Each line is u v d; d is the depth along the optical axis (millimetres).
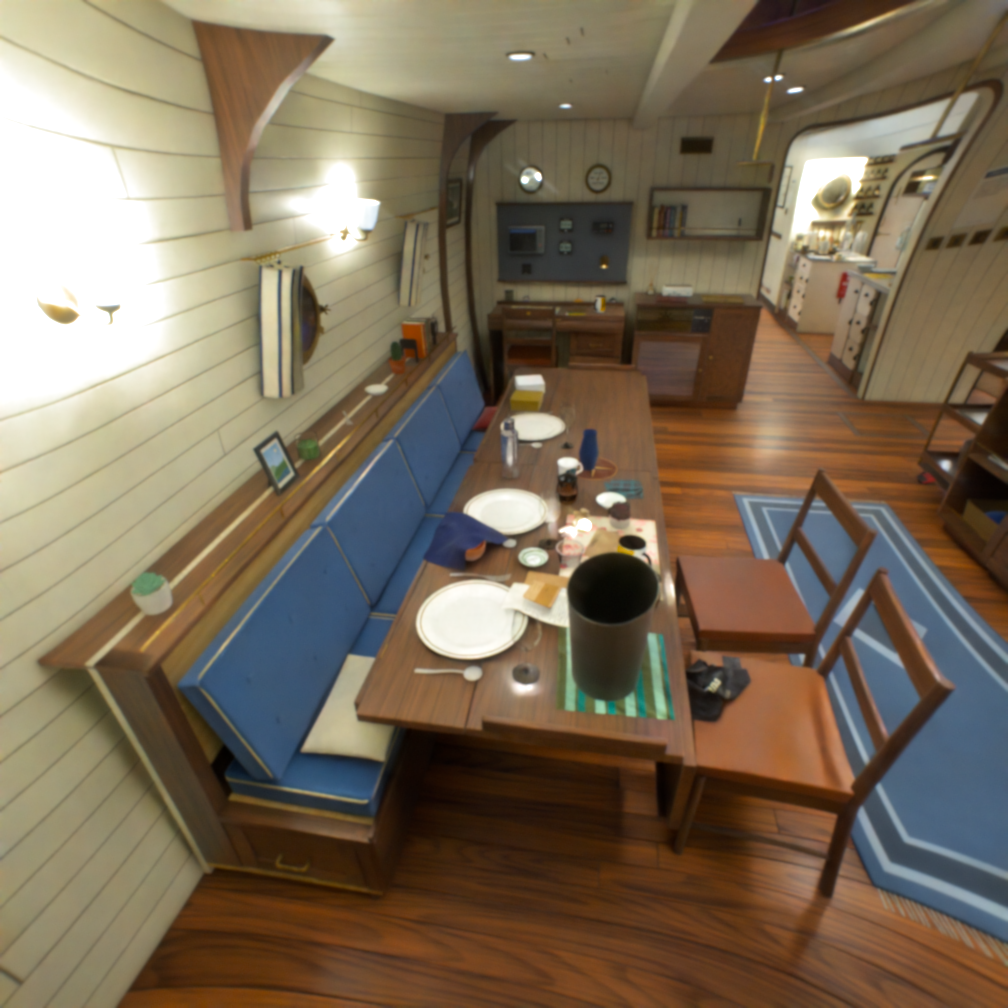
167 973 1577
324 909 1641
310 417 2408
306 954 1560
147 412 1528
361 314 2839
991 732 2125
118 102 1339
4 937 1343
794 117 3782
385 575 2203
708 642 1970
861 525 1742
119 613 1403
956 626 2570
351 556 2006
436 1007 1464
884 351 4753
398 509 2395
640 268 4743
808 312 6790
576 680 1387
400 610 1661
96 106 1298
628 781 1968
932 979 1576
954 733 2109
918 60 2314
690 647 2503
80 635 1339
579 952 1541
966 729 2126
